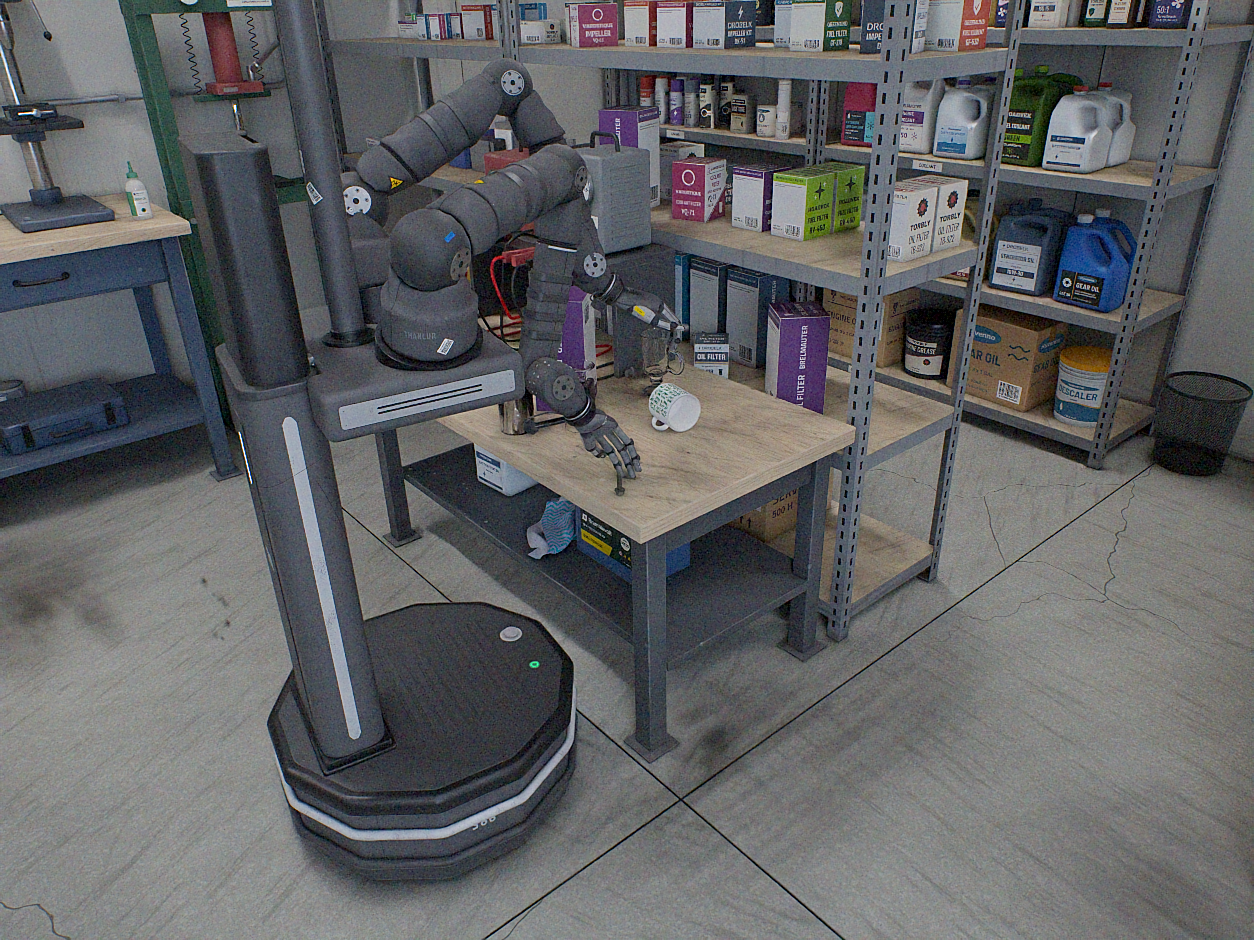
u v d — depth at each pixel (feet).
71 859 5.892
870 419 7.553
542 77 14.017
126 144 10.751
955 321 11.317
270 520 4.698
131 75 10.554
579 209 5.176
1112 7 8.877
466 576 8.689
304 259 12.575
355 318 4.797
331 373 4.446
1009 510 9.543
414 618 6.724
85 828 6.114
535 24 9.052
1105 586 8.295
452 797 5.245
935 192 6.634
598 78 14.677
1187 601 8.064
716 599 7.012
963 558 8.759
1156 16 8.620
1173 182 9.102
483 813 5.427
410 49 9.992
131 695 7.292
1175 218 10.188
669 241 7.736
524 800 5.539
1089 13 9.306
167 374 11.635
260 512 4.920
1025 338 10.624
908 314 11.935
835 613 7.574
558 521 8.079
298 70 4.225
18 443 9.564
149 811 6.230
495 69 5.330
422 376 4.422
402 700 5.928
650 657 6.197
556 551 7.567
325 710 5.245
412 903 5.544
